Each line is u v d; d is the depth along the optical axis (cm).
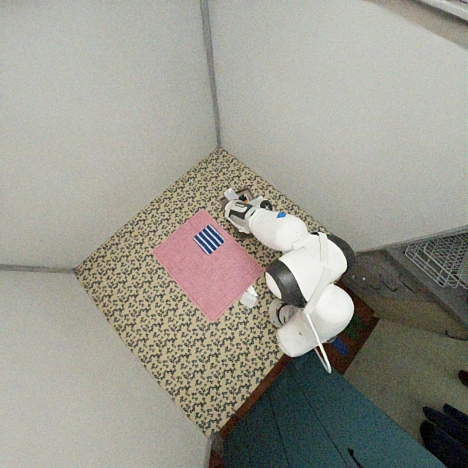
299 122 59.6
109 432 44.0
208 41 56.9
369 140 47.3
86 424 41.4
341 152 56.7
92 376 54.0
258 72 55.5
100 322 76.6
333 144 56.7
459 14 21.4
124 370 66.0
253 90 62.6
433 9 23.3
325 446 66.5
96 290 85.1
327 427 72.9
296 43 41.5
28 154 43.2
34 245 61.9
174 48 52.3
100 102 48.4
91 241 84.8
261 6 39.7
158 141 75.0
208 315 82.4
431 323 96.5
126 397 57.2
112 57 42.7
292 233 33.0
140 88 54.0
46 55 33.3
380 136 44.4
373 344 132.7
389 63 32.3
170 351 77.7
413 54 28.7
